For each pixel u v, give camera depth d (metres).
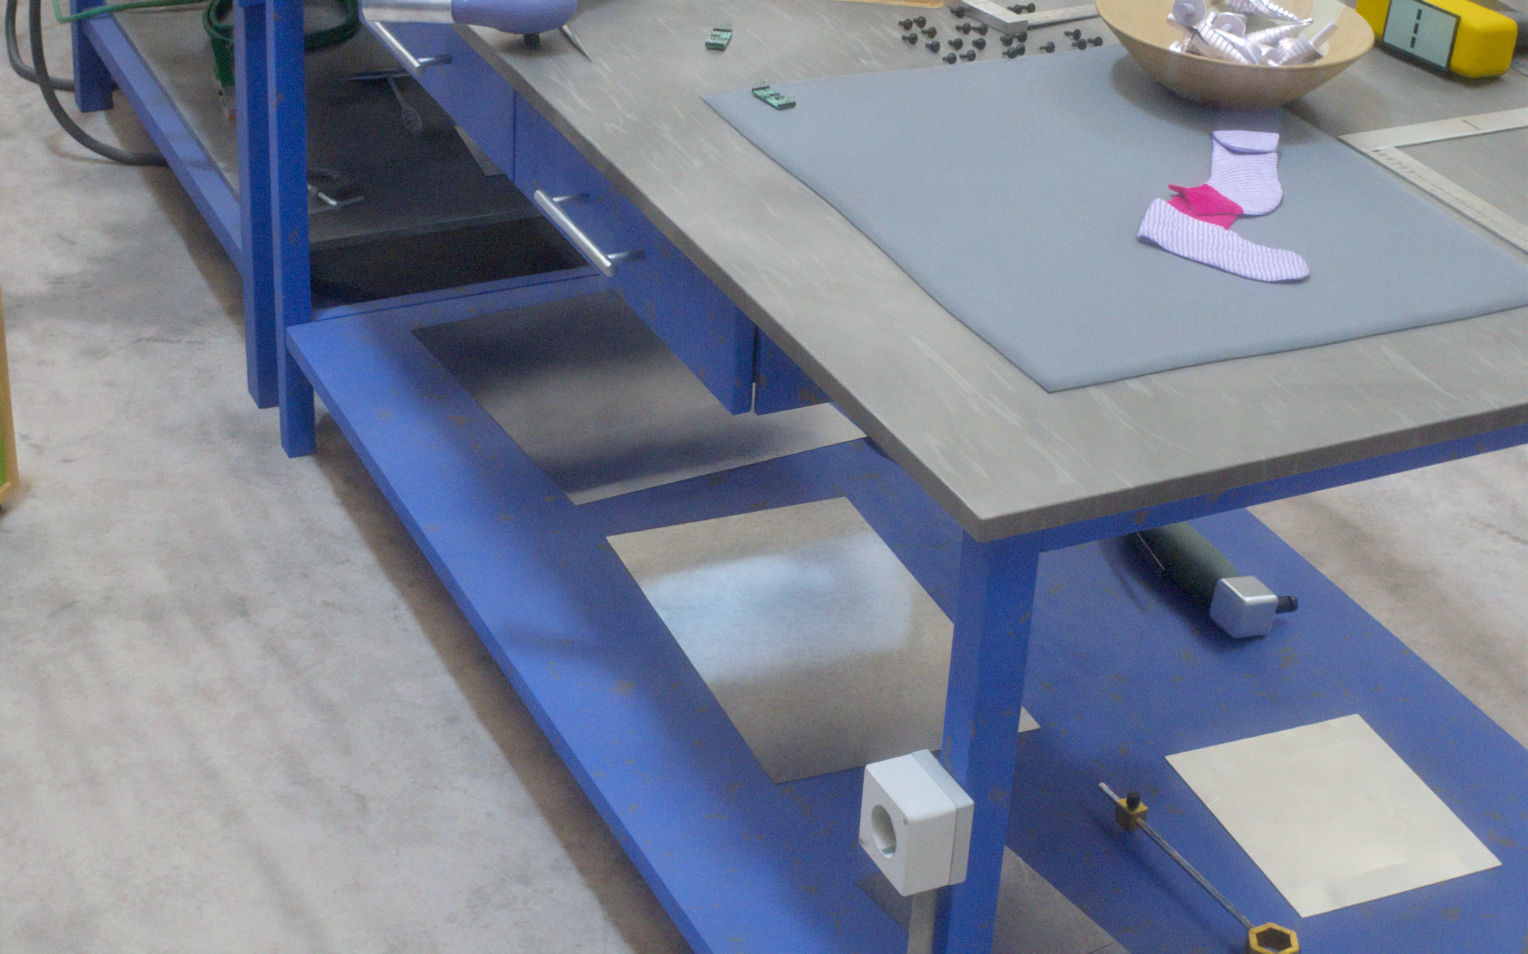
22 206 4.236
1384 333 1.978
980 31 2.503
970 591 1.804
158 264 4.062
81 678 3.068
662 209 2.111
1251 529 3.111
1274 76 2.273
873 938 2.423
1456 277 2.072
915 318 1.959
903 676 2.802
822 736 2.699
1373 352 1.952
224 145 3.938
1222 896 2.461
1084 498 1.741
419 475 3.125
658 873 2.492
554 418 3.261
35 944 2.642
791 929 2.429
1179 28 2.326
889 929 2.436
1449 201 2.210
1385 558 3.461
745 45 2.448
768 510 3.091
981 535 1.715
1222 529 3.107
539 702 2.730
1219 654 2.870
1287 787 2.656
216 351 3.813
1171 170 2.229
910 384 1.866
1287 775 2.674
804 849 2.536
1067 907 2.473
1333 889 2.511
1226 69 2.269
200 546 3.341
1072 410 1.845
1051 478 1.759
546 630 2.848
